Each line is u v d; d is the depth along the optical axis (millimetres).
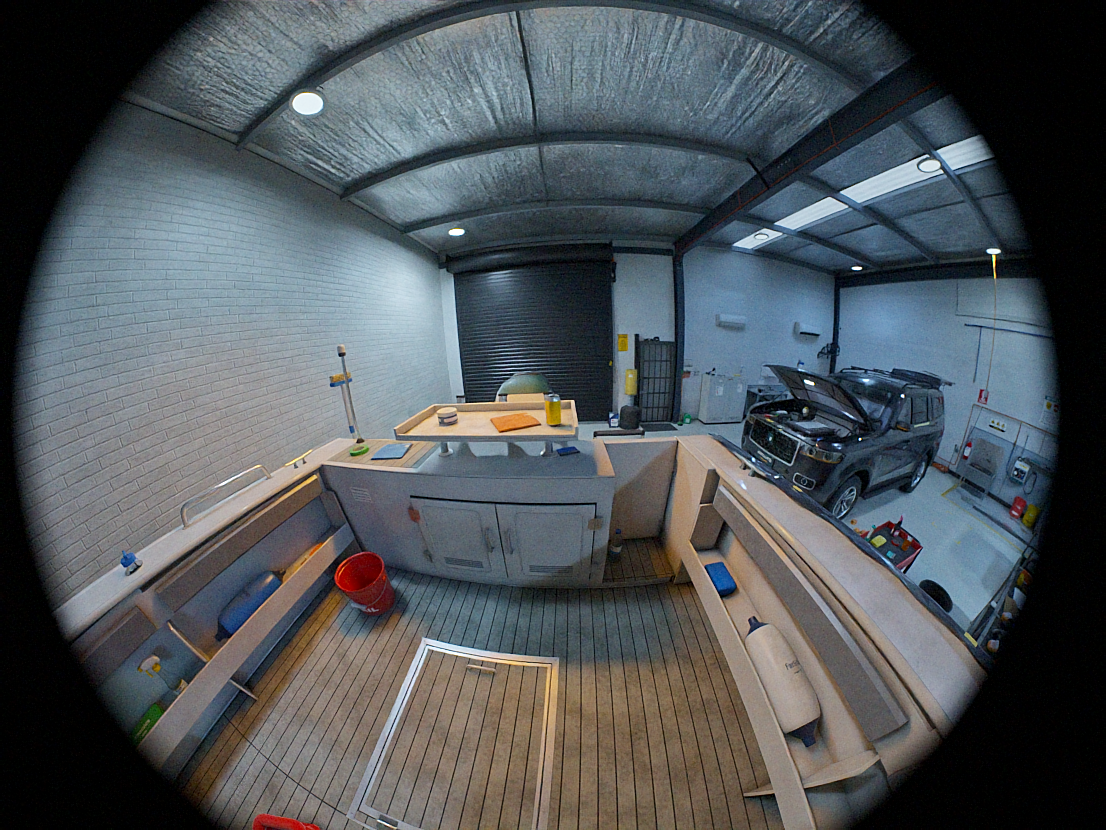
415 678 708
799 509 576
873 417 2592
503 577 1224
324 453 1286
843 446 1724
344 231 2717
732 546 929
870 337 3692
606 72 1119
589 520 1051
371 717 491
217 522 543
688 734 416
